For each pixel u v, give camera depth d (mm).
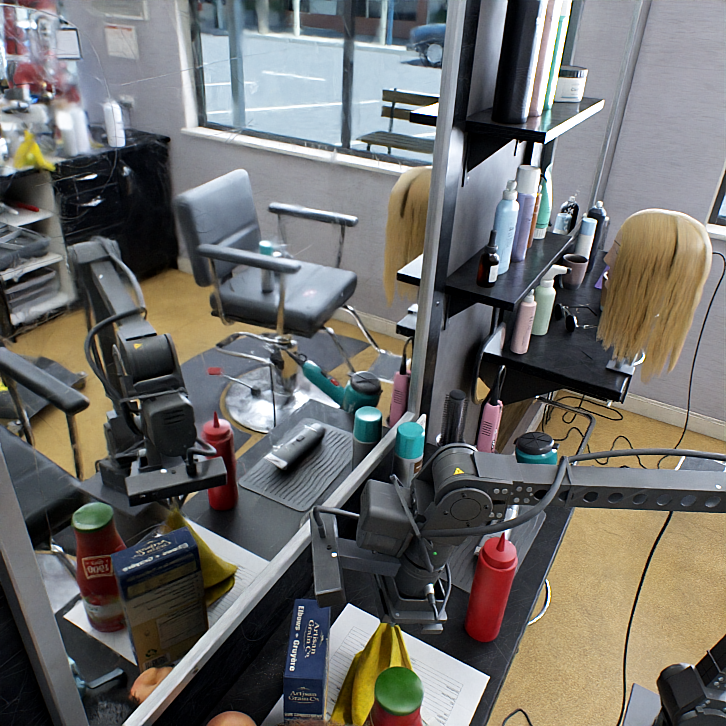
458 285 1221
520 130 1027
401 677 705
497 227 1224
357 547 740
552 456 1315
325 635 745
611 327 1573
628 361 1743
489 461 684
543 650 1928
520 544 1154
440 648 971
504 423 2142
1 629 511
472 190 1232
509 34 994
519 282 1246
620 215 2689
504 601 942
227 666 880
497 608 942
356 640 975
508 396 1870
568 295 2094
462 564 1109
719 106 2351
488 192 1322
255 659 941
